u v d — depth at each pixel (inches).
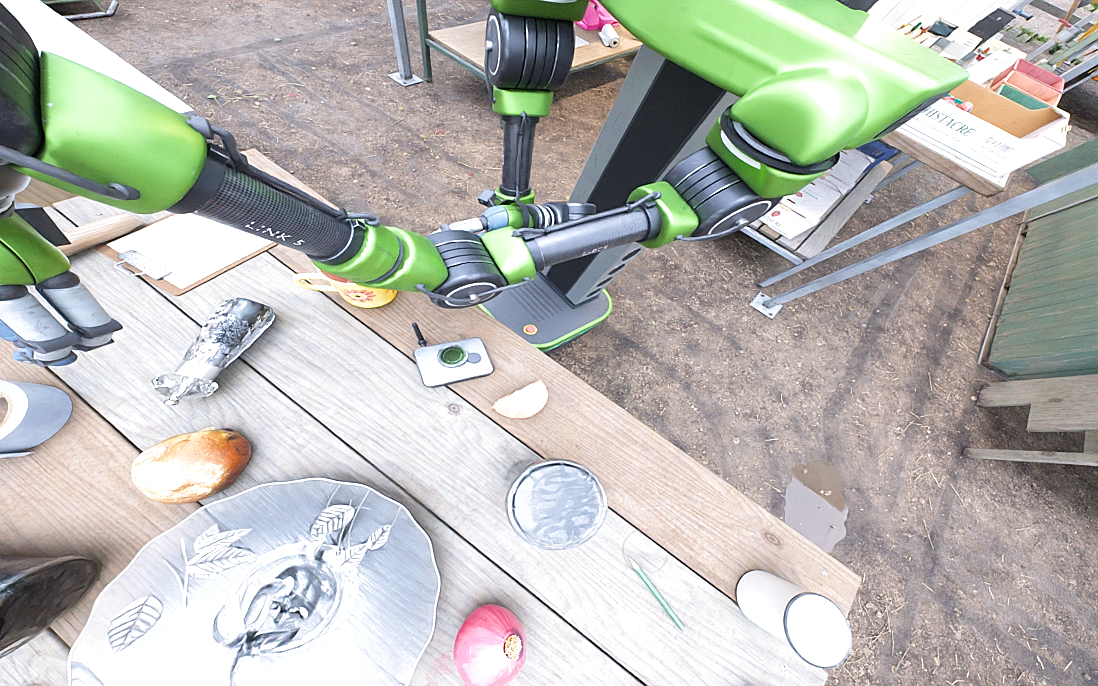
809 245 62.53
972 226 40.68
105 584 13.51
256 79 70.49
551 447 19.03
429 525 16.37
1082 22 89.11
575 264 41.11
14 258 7.00
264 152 62.63
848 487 54.75
